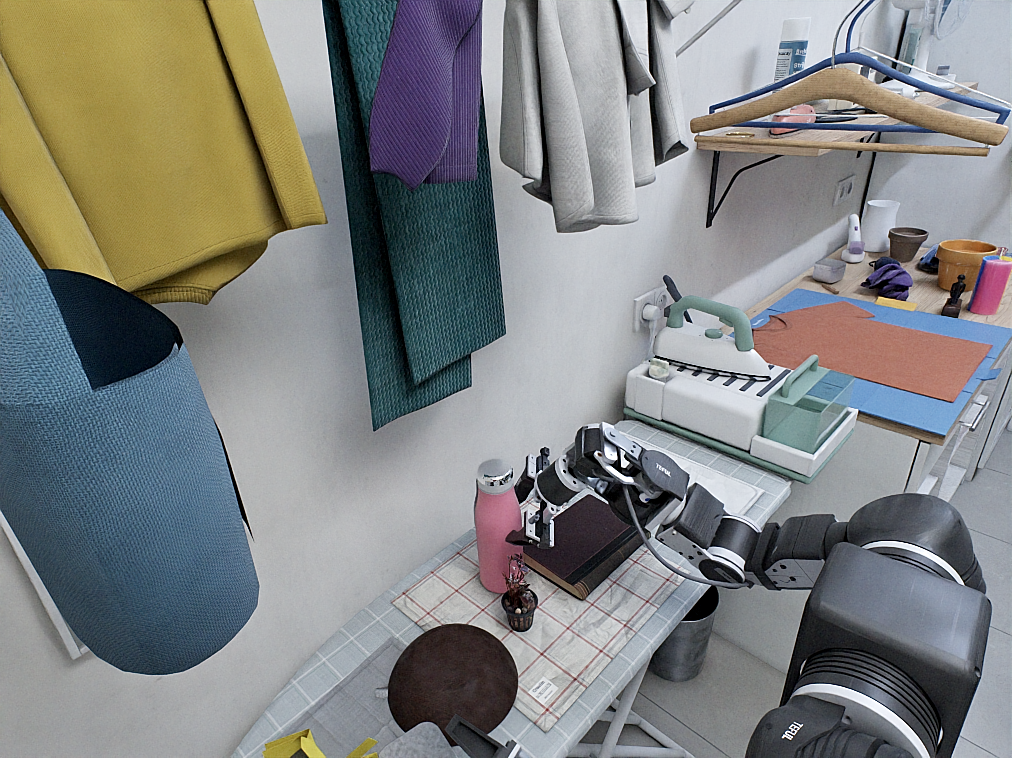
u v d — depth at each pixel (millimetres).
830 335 1758
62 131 498
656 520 858
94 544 263
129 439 253
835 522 748
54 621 742
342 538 1052
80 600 286
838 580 566
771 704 1804
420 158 576
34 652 759
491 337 924
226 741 1004
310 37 776
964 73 2153
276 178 601
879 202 2369
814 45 1784
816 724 482
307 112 800
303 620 1044
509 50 682
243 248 643
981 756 1667
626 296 1470
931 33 1954
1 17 458
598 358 1462
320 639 1084
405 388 865
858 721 499
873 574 570
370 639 956
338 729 835
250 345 835
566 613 977
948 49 2159
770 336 1773
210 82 562
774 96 965
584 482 902
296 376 898
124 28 506
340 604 1094
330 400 952
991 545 2295
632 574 1039
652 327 1531
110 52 502
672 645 1794
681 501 826
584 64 672
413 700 824
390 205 730
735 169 1671
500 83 1011
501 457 1304
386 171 574
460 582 1043
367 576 1122
